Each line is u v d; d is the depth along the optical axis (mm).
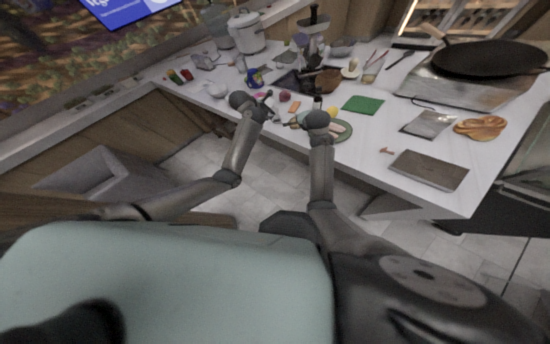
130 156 1446
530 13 1913
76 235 133
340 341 93
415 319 94
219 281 94
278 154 1811
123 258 112
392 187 561
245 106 424
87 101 1308
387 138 650
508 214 651
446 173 512
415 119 577
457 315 91
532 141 592
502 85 542
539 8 1856
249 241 142
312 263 102
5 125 1244
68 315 87
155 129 1711
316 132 406
